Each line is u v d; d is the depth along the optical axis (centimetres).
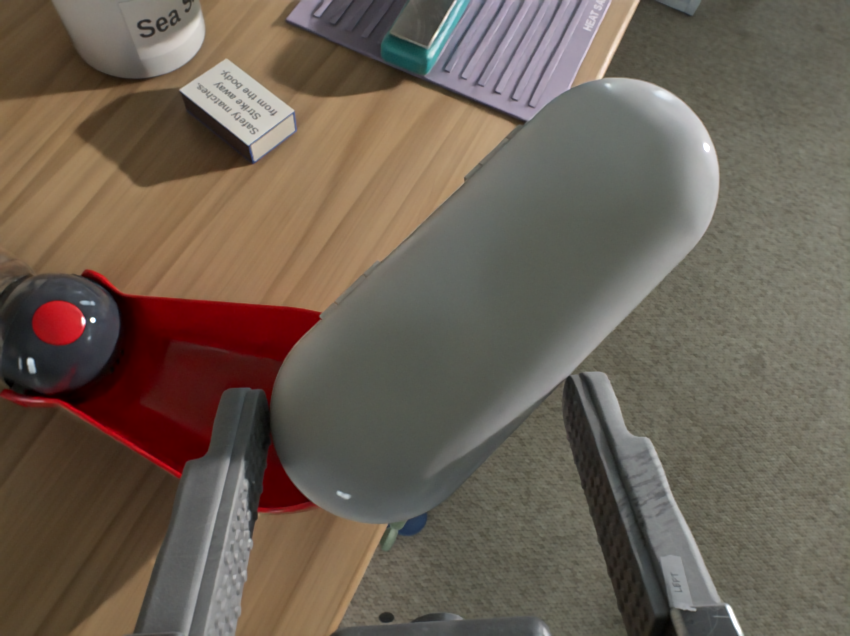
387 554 106.1
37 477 28.6
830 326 134.1
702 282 135.3
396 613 102.6
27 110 36.7
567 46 43.2
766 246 141.1
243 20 41.4
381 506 16.5
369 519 16.9
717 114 156.2
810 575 112.1
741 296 134.9
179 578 12.9
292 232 35.2
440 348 16.5
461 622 8.7
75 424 29.7
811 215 146.1
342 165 37.4
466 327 16.6
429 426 16.4
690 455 119.0
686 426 121.3
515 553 108.4
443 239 17.0
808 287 137.7
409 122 39.3
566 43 43.1
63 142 36.1
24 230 33.5
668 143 17.3
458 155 38.7
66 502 28.3
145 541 28.0
